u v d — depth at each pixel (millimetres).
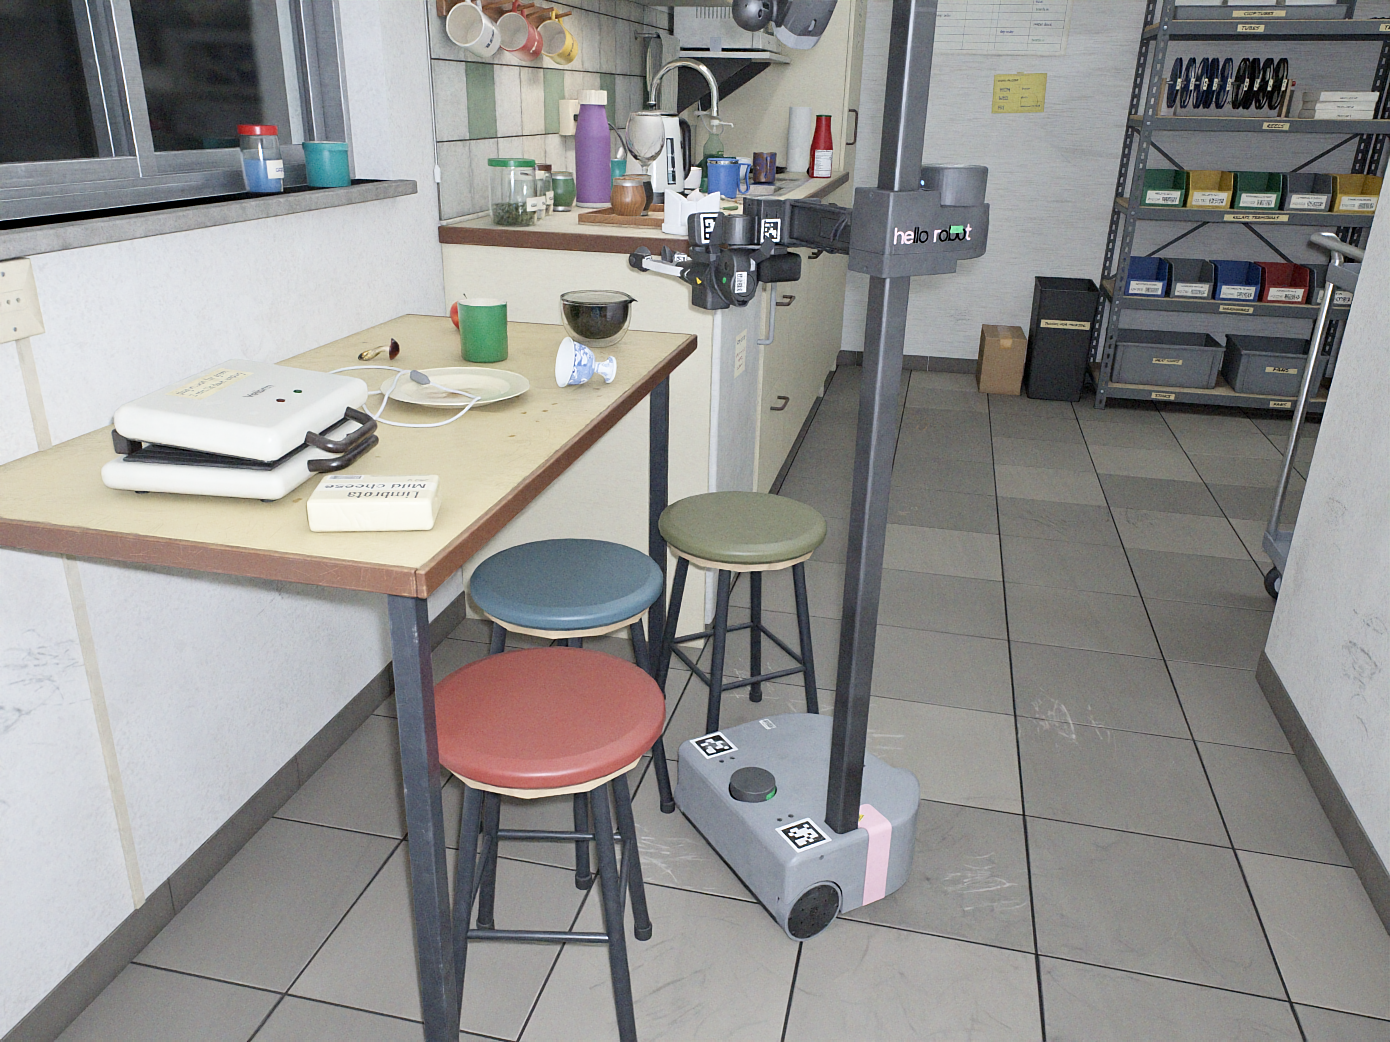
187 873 1630
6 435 1236
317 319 1819
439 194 2192
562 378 1628
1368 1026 1478
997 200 4664
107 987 1490
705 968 1541
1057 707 2228
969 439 3989
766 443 2943
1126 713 2213
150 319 1438
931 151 4655
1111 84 4412
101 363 1363
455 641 2436
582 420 1451
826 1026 1450
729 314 2269
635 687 1349
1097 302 4356
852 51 4041
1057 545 3047
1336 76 4232
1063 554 2987
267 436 1090
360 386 1283
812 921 1584
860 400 1360
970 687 2296
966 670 2364
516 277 2217
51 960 1391
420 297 2169
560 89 2775
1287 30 3822
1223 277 4375
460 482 1209
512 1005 1472
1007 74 4484
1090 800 1934
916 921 1638
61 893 1394
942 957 1571
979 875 1739
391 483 1097
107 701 1435
